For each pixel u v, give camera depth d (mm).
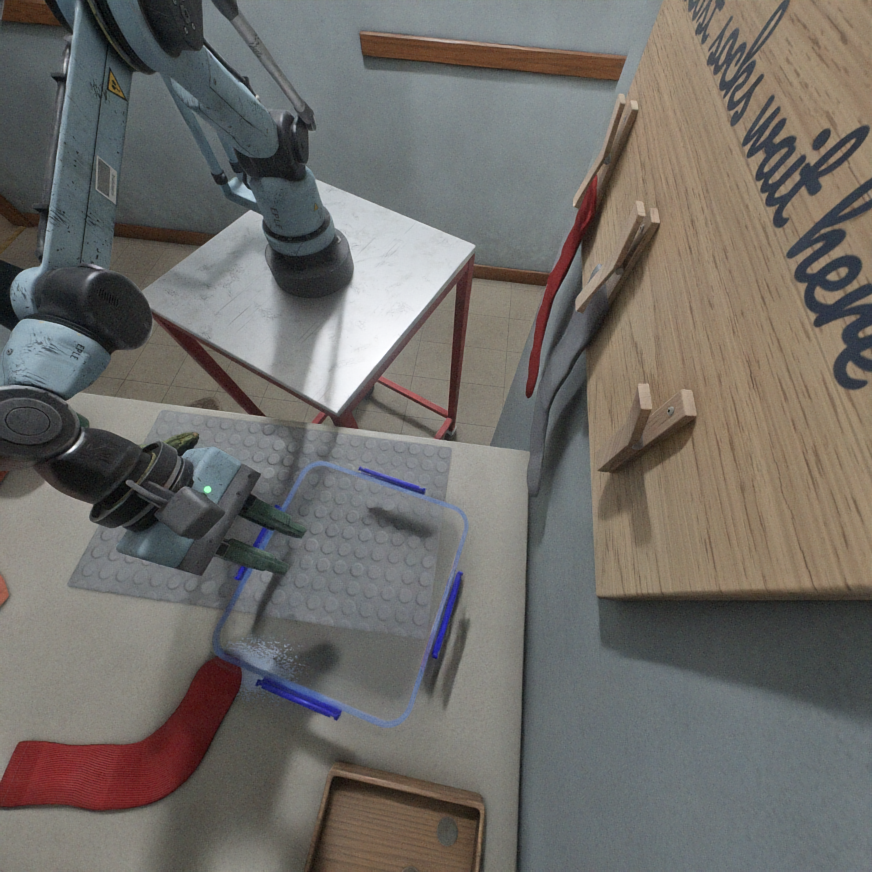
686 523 169
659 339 215
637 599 216
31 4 1238
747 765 139
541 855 331
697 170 198
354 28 1198
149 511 252
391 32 1195
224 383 903
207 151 594
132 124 1553
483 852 386
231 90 373
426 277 700
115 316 251
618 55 1168
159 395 1656
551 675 367
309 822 393
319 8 1167
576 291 461
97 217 272
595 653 277
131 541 260
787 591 117
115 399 609
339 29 1205
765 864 127
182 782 400
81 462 224
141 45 273
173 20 269
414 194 1665
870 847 99
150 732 422
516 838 392
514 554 518
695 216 195
